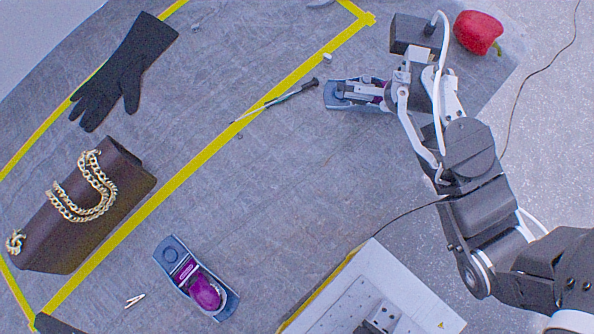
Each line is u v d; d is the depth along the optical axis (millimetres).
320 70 655
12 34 579
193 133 627
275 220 586
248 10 694
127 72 646
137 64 651
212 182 603
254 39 675
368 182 599
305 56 663
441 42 452
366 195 594
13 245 425
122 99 648
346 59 660
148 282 561
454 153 369
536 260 277
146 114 639
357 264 874
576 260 222
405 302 847
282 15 689
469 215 378
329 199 593
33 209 594
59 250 491
